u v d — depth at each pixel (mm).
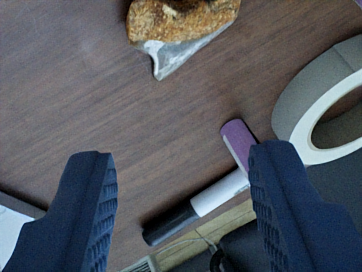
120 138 330
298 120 353
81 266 92
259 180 124
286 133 369
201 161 392
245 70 328
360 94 412
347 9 322
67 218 105
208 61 307
